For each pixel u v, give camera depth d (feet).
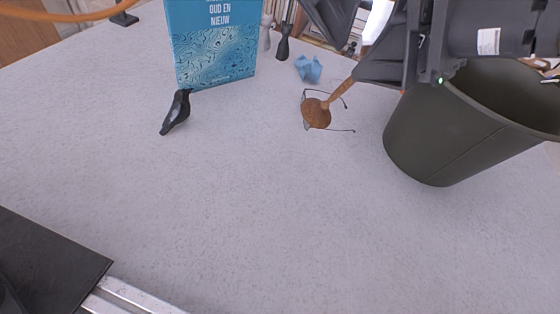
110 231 1.207
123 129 1.600
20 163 1.324
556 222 1.860
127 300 0.949
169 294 1.096
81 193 1.292
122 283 0.978
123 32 2.278
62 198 1.256
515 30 0.539
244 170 1.590
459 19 0.610
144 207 1.315
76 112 1.609
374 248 1.431
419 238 1.533
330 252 1.365
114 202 1.299
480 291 1.392
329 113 1.301
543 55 0.549
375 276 1.330
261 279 1.210
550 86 1.562
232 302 1.125
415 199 1.723
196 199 1.402
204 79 1.923
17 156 1.344
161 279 1.125
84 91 1.736
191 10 1.484
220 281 1.169
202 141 1.668
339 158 1.822
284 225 1.410
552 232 1.787
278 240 1.349
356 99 2.344
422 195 1.759
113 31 2.257
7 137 1.401
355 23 3.852
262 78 2.253
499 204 1.857
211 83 1.996
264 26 2.365
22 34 4.679
